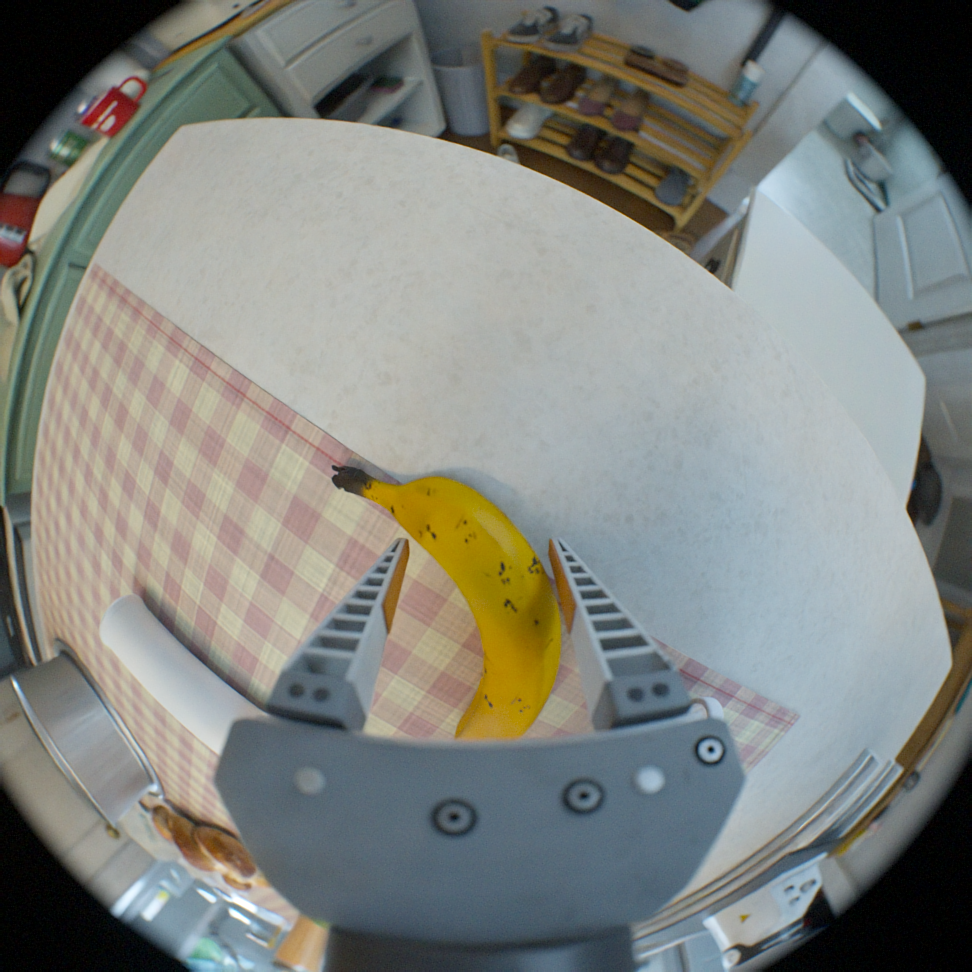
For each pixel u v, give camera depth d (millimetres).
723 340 153
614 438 163
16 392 217
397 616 178
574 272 157
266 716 71
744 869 173
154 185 171
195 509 185
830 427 150
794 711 166
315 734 63
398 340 167
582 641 104
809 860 132
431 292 164
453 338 165
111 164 172
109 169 179
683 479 162
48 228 167
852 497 151
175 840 181
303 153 160
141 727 226
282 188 164
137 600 183
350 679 81
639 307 156
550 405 164
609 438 163
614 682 80
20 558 254
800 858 132
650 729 64
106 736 199
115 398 187
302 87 367
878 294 784
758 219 348
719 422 158
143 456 187
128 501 192
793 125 338
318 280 168
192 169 166
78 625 223
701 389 157
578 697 175
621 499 165
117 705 229
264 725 62
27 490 298
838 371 359
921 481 770
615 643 98
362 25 291
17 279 146
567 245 156
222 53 158
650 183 827
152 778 238
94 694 222
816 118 250
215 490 182
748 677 167
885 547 149
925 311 480
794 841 149
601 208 152
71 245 207
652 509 164
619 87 607
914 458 345
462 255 161
